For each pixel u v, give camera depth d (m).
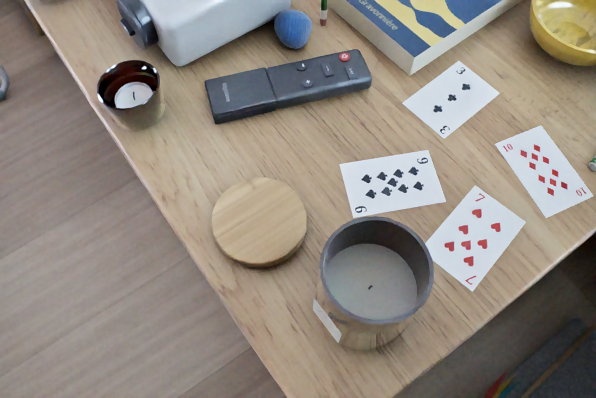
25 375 0.845
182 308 0.895
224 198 0.485
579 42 0.573
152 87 0.564
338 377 0.430
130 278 0.919
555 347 0.823
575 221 0.489
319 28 0.598
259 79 0.543
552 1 0.584
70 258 0.936
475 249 0.477
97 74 0.573
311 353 0.439
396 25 0.562
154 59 0.581
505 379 0.814
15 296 0.905
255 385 0.838
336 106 0.550
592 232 0.485
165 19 0.505
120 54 0.585
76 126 1.063
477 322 0.449
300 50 0.584
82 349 0.865
